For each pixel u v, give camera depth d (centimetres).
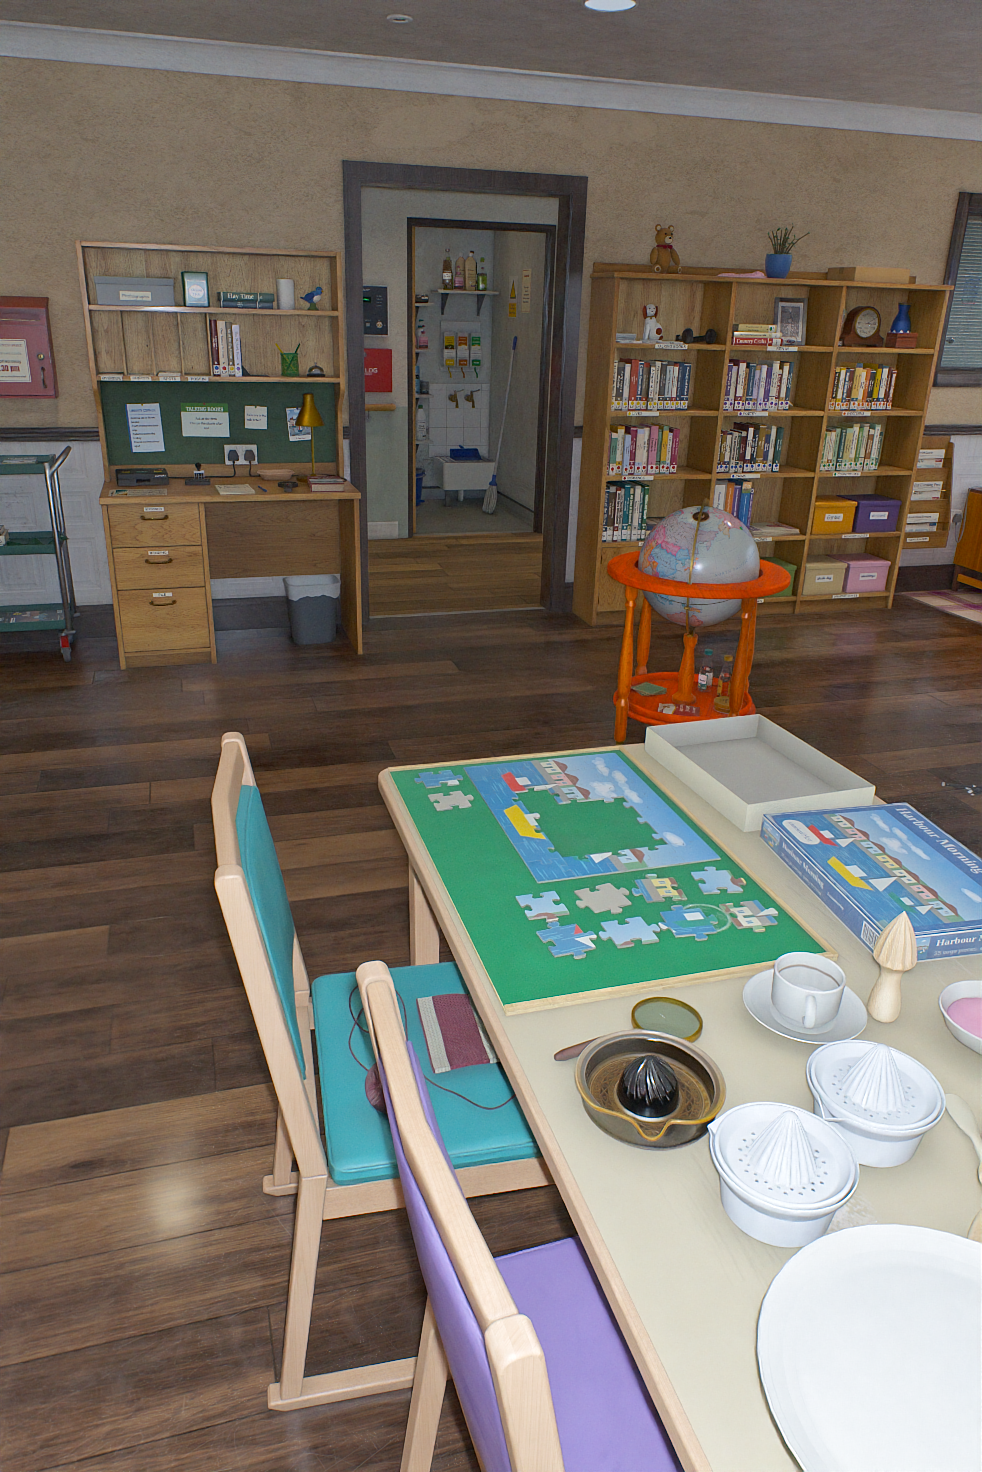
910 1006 126.9
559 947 135.1
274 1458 146.4
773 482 569.7
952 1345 75.9
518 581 625.4
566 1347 113.6
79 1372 157.4
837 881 145.9
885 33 377.2
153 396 464.0
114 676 448.6
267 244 457.0
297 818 329.1
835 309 513.9
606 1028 121.4
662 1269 91.0
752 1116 100.5
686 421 541.5
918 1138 101.5
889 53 405.2
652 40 396.0
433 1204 75.6
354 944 264.9
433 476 879.7
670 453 518.5
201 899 282.9
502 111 463.4
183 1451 147.0
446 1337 84.9
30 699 420.2
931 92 471.6
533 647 503.2
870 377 533.9
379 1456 147.0
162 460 475.3
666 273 494.4
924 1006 126.9
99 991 244.1
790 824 162.0
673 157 492.0
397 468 714.6
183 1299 169.4
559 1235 183.1
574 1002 125.2
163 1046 226.7
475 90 456.2
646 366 497.5
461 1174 142.7
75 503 475.3
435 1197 75.6
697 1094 110.6
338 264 447.8
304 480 476.4
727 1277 90.4
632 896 148.0
